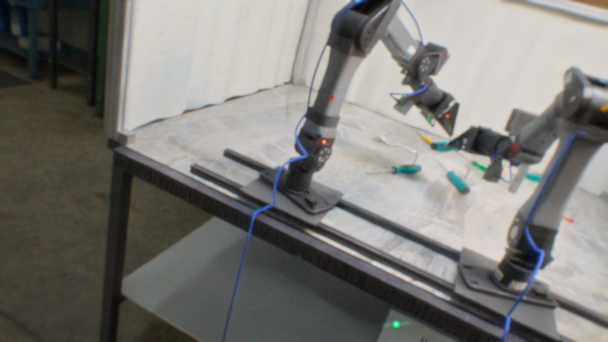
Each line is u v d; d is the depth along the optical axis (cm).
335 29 86.1
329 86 88.4
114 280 123.2
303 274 157.7
